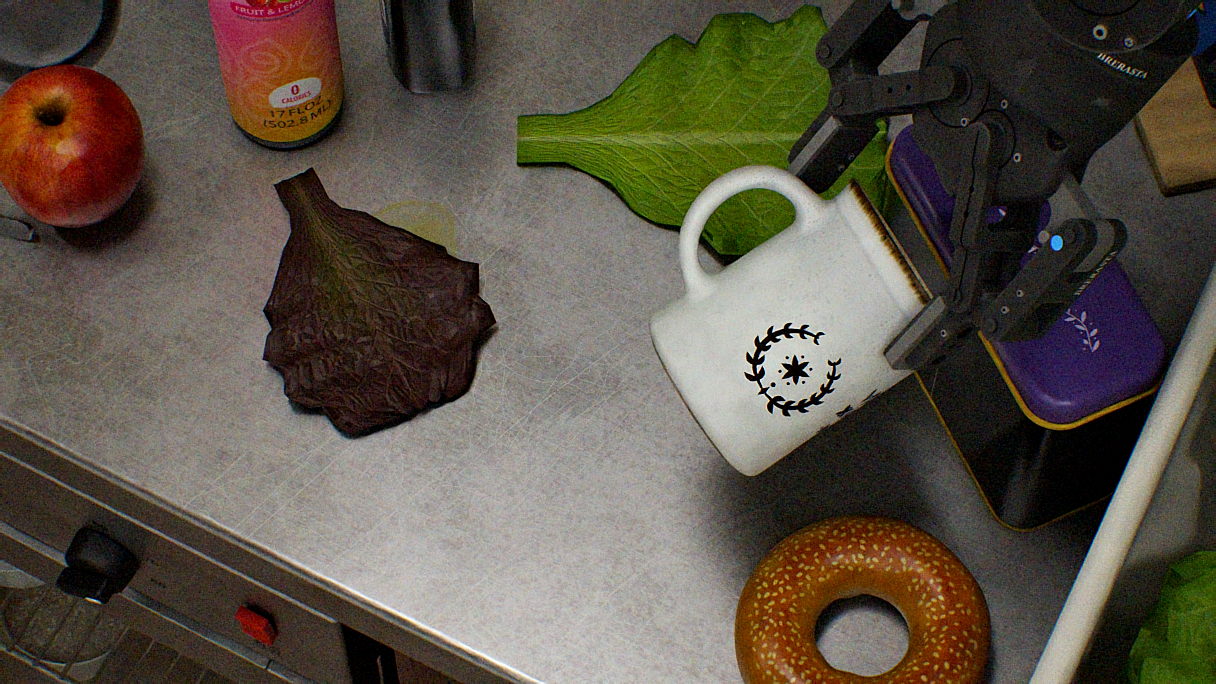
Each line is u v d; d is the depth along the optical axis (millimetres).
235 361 1224
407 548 1183
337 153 1272
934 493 1196
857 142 1071
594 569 1179
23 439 1212
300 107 1243
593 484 1197
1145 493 1054
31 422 1210
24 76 1222
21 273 1244
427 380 1211
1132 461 1061
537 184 1265
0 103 1214
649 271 1245
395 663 1397
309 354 1216
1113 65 950
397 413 1204
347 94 1287
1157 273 1245
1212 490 1182
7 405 1213
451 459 1202
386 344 1222
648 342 1228
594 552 1183
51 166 1198
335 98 1261
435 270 1235
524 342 1228
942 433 1209
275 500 1193
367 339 1222
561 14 1307
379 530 1187
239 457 1203
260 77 1218
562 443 1206
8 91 1216
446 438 1207
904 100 1024
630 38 1301
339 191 1263
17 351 1226
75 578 1331
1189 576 1117
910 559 1145
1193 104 1274
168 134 1277
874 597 1174
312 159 1271
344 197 1262
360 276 1239
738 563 1181
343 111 1283
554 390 1218
